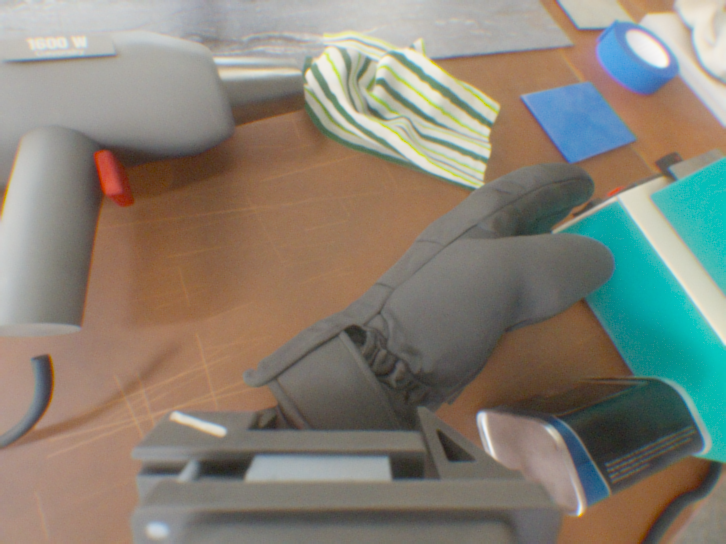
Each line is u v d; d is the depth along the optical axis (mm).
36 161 152
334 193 255
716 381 207
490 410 200
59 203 152
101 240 198
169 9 278
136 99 170
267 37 296
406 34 352
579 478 146
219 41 279
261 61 210
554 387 241
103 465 160
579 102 388
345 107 253
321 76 253
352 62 257
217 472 86
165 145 194
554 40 431
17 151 160
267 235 227
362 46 308
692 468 246
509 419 186
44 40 155
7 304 130
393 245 251
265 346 200
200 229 217
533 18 439
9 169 167
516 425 181
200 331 194
